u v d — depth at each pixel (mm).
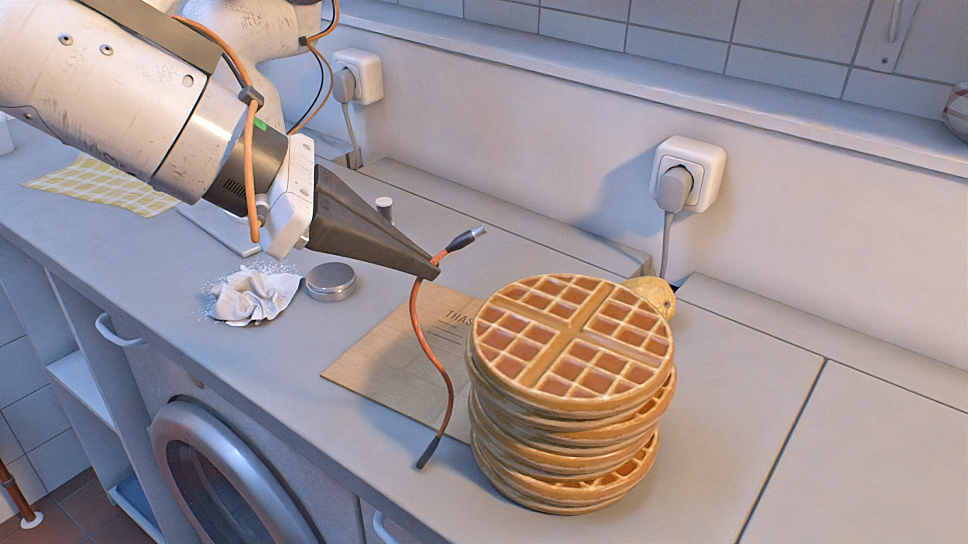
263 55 889
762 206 825
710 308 854
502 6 1049
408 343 778
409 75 1086
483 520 589
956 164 675
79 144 365
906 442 675
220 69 862
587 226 1005
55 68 336
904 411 711
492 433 578
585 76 885
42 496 1664
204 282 876
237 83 878
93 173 1126
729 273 896
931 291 751
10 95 338
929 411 712
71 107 346
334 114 1247
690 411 704
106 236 965
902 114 776
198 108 374
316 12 884
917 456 660
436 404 699
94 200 1050
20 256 1268
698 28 883
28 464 1605
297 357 760
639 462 594
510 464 580
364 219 470
